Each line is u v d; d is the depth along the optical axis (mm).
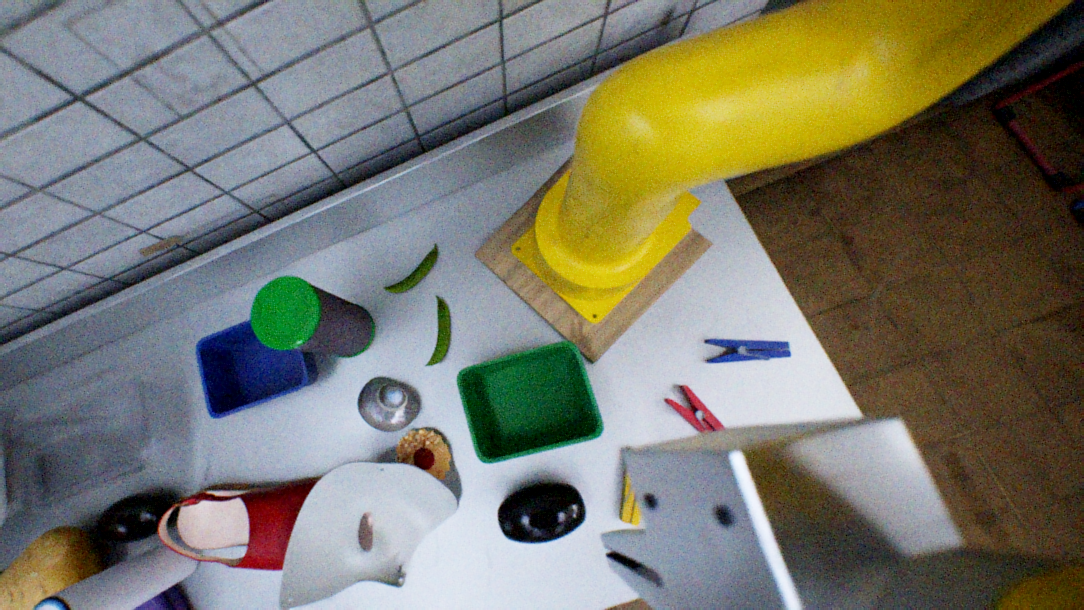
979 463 1070
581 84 433
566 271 409
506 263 498
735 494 129
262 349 547
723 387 442
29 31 240
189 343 569
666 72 211
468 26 344
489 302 503
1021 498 1043
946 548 105
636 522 425
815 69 200
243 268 526
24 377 598
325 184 478
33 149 309
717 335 452
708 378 446
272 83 329
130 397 572
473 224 524
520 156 510
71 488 565
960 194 1178
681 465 153
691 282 465
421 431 480
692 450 147
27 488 550
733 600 137
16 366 557
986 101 1205
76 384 592
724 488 133
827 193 1241
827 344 1176
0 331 524
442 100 416
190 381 559
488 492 467
